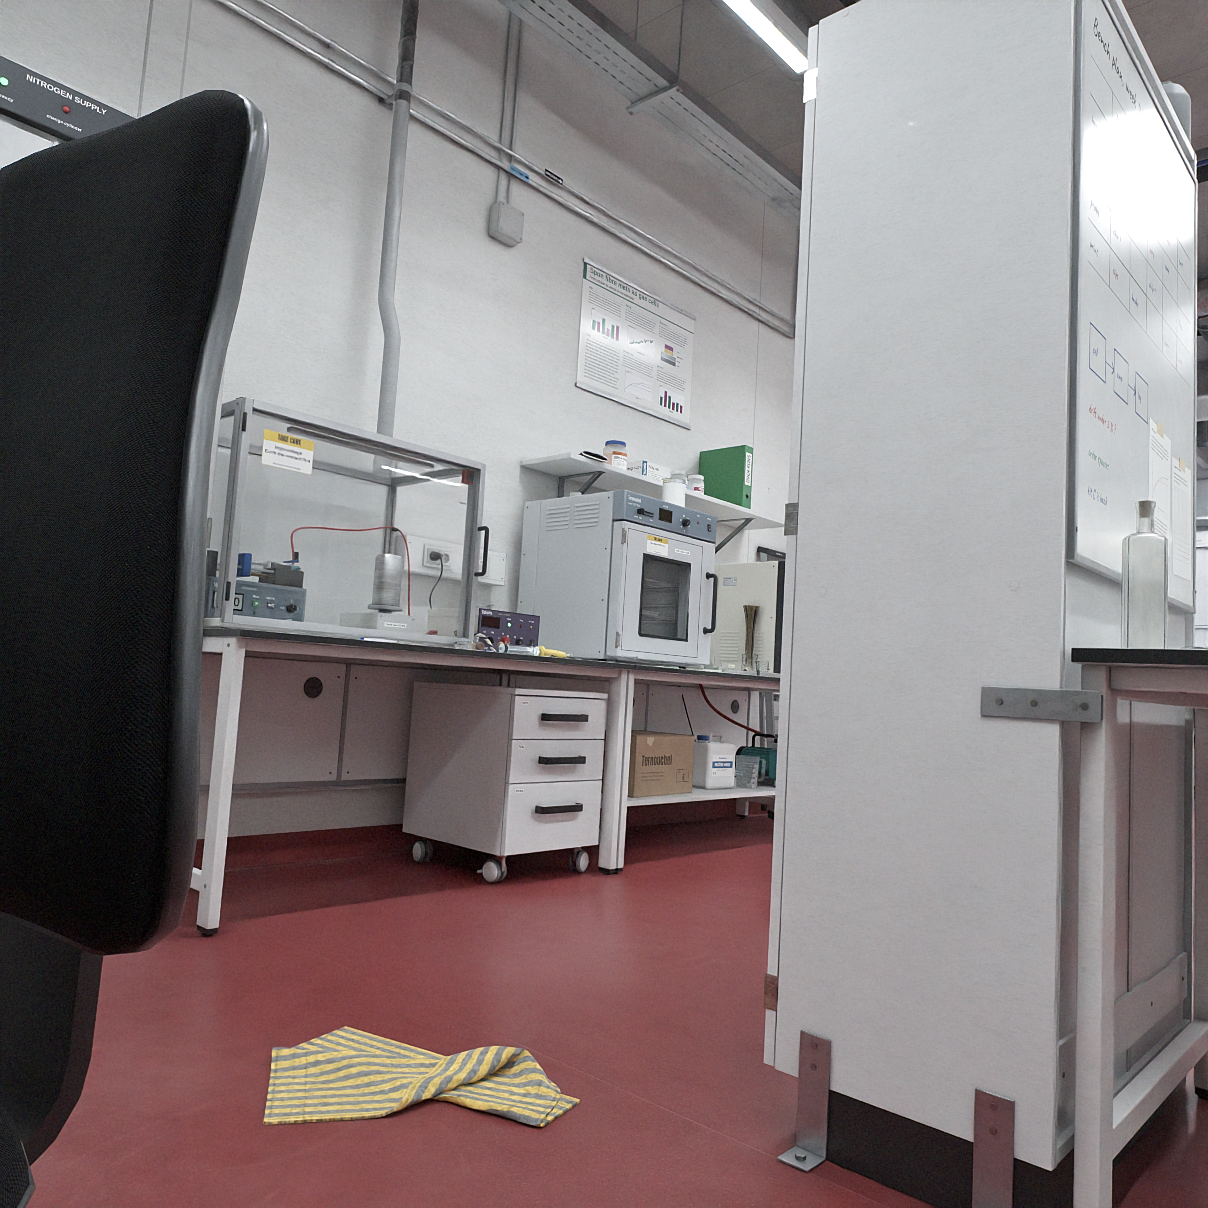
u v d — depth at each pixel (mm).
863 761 1399
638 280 4649
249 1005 1857
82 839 401
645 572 4145
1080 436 1295
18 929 568
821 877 1425
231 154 529
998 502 1306
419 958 2234
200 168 519
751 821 5040
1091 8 1368
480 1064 1565
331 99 3404
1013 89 1356
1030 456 1284
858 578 1437
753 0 3196
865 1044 1351
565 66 4295
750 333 5367
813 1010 1410
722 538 5133
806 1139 1391
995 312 1338
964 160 1394
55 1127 525
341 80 3435
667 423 4798
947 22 1437
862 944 1370
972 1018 1256
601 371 4435
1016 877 1238
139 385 471
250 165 533
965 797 1293
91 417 478
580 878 3275
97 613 414
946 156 1414
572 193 4315
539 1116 1432
